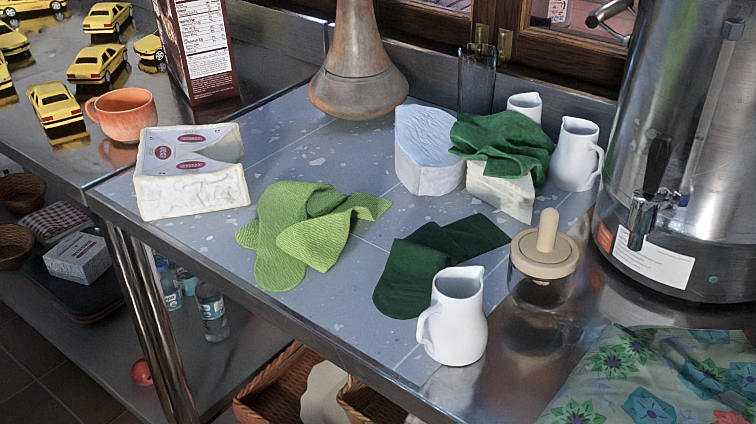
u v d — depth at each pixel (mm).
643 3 735
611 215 858
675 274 810
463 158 1004
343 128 1221
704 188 735
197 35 1241
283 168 1113
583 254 915
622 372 713
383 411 1538
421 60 1265
